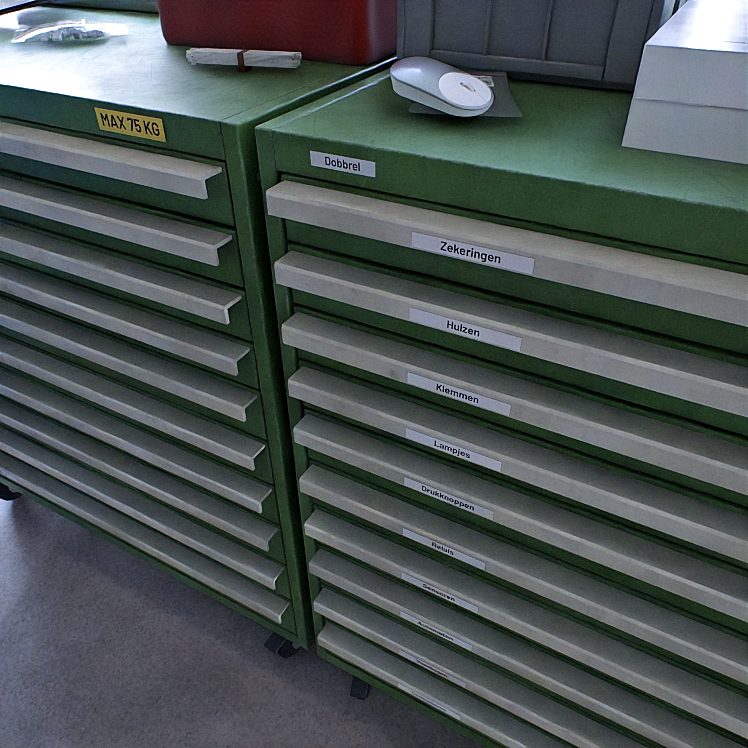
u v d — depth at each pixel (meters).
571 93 0.699
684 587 0.624
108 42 0.958
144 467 1.131
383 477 0.763
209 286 0.775
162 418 0.956
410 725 1.229
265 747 1.200
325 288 0.642
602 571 0.714
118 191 0.765
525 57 0.729
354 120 0.626
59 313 0.990
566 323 0.562
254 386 0.845
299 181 0.625
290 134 0.598
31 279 0.952
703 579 0.620
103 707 1.262
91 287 0.908
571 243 0.515
